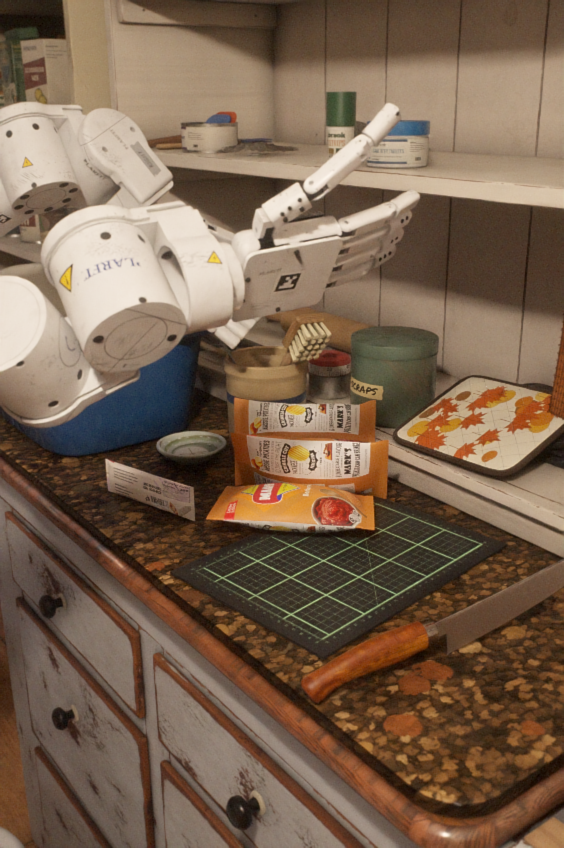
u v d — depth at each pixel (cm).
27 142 94.6
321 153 131.5
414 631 77.1
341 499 101.4
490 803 64.6
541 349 126.9
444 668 79.0
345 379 131.0
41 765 156.8
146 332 63.6
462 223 133.8
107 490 115.3
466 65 127.1
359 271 76.0
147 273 62.6
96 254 62.5
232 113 136.7
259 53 159.7
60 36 199.4
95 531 105.9
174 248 64.5
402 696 75.4
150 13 144.1
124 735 119.6
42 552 131.5
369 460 104.7
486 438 107.1
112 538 102.9
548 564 96.3
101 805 134.0
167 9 145.6
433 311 142.4
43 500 117.0
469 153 128.6
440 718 72.7
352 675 74.7
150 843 121.0
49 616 126.1
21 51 180.2
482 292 133.5
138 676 112.0
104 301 60.8
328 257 69.6
